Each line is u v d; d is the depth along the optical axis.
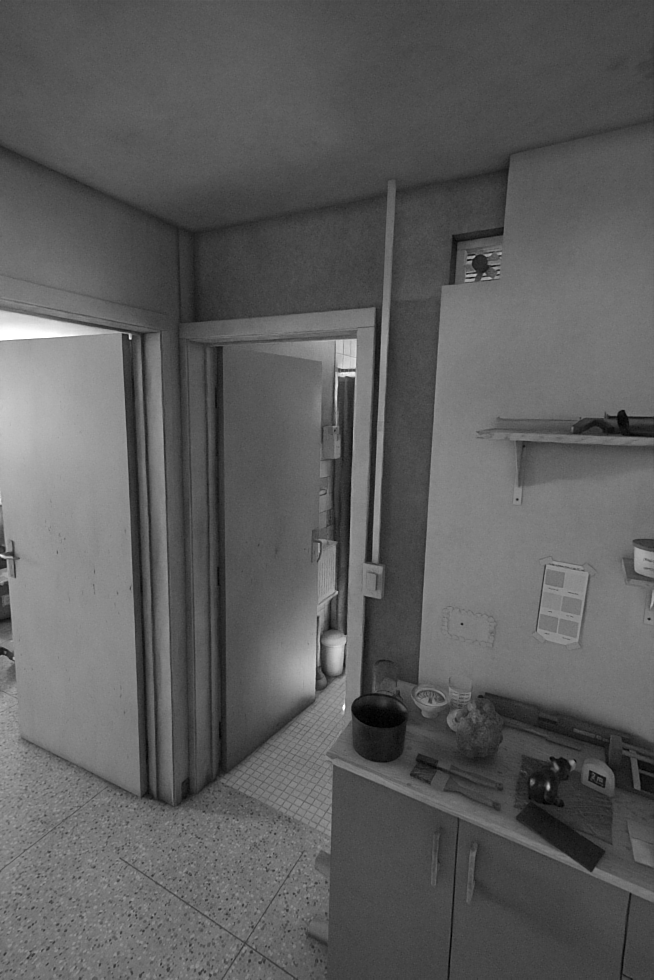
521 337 1.349
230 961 1.601
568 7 0.841
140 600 2.105
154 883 1.846
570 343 1.295
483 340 1.397
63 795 2.244
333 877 1.371
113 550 2.084
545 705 1.452
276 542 2.483
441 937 1.227
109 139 1.276
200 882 1.852
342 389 3.132
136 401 1.960
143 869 1.900
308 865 1.925
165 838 2.031
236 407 2.145
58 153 1.357
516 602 1.451
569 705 1.420
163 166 1.408
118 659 2.167
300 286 1.740
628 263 1.214
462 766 1.275
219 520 2.187
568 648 1.397
